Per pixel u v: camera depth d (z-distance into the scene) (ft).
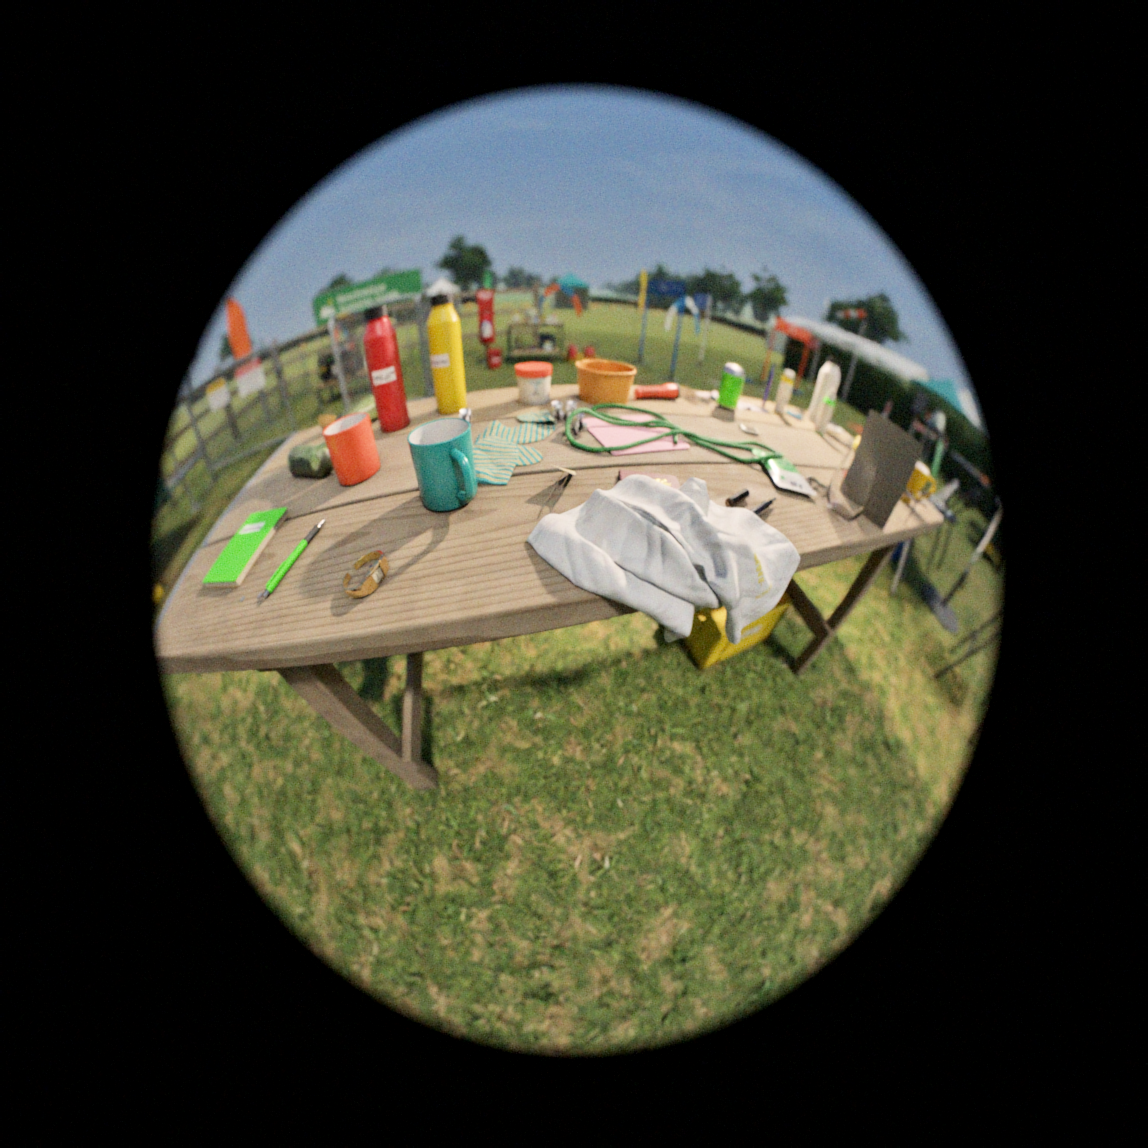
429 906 1.709
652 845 2.258
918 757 2.356
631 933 1.724
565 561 1.012
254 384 5.970
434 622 0.866
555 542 1.050
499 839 2.226
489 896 1.889
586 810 2.479
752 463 1.804
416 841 2.107
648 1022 1.125
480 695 3.190
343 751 2.522
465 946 1.549
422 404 2.264
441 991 1.211
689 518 1.052
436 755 2.695
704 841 2.250
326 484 1.397
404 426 1.891
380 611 0.870
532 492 1.351
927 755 2.327
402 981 1.183
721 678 3.415
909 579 4.957
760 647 3.714
